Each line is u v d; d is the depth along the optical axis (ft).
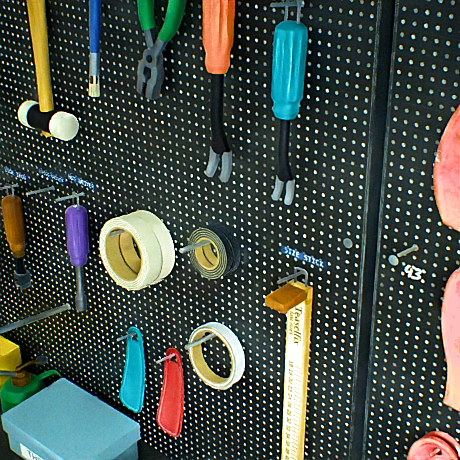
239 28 3.260
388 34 2.899
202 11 3.357
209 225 3.750
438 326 3.154
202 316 4.089
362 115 3.022
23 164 4.672
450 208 2.889
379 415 3.522
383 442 3.565
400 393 3.402
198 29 3.408
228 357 4.070
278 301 3.406
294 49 3.001
